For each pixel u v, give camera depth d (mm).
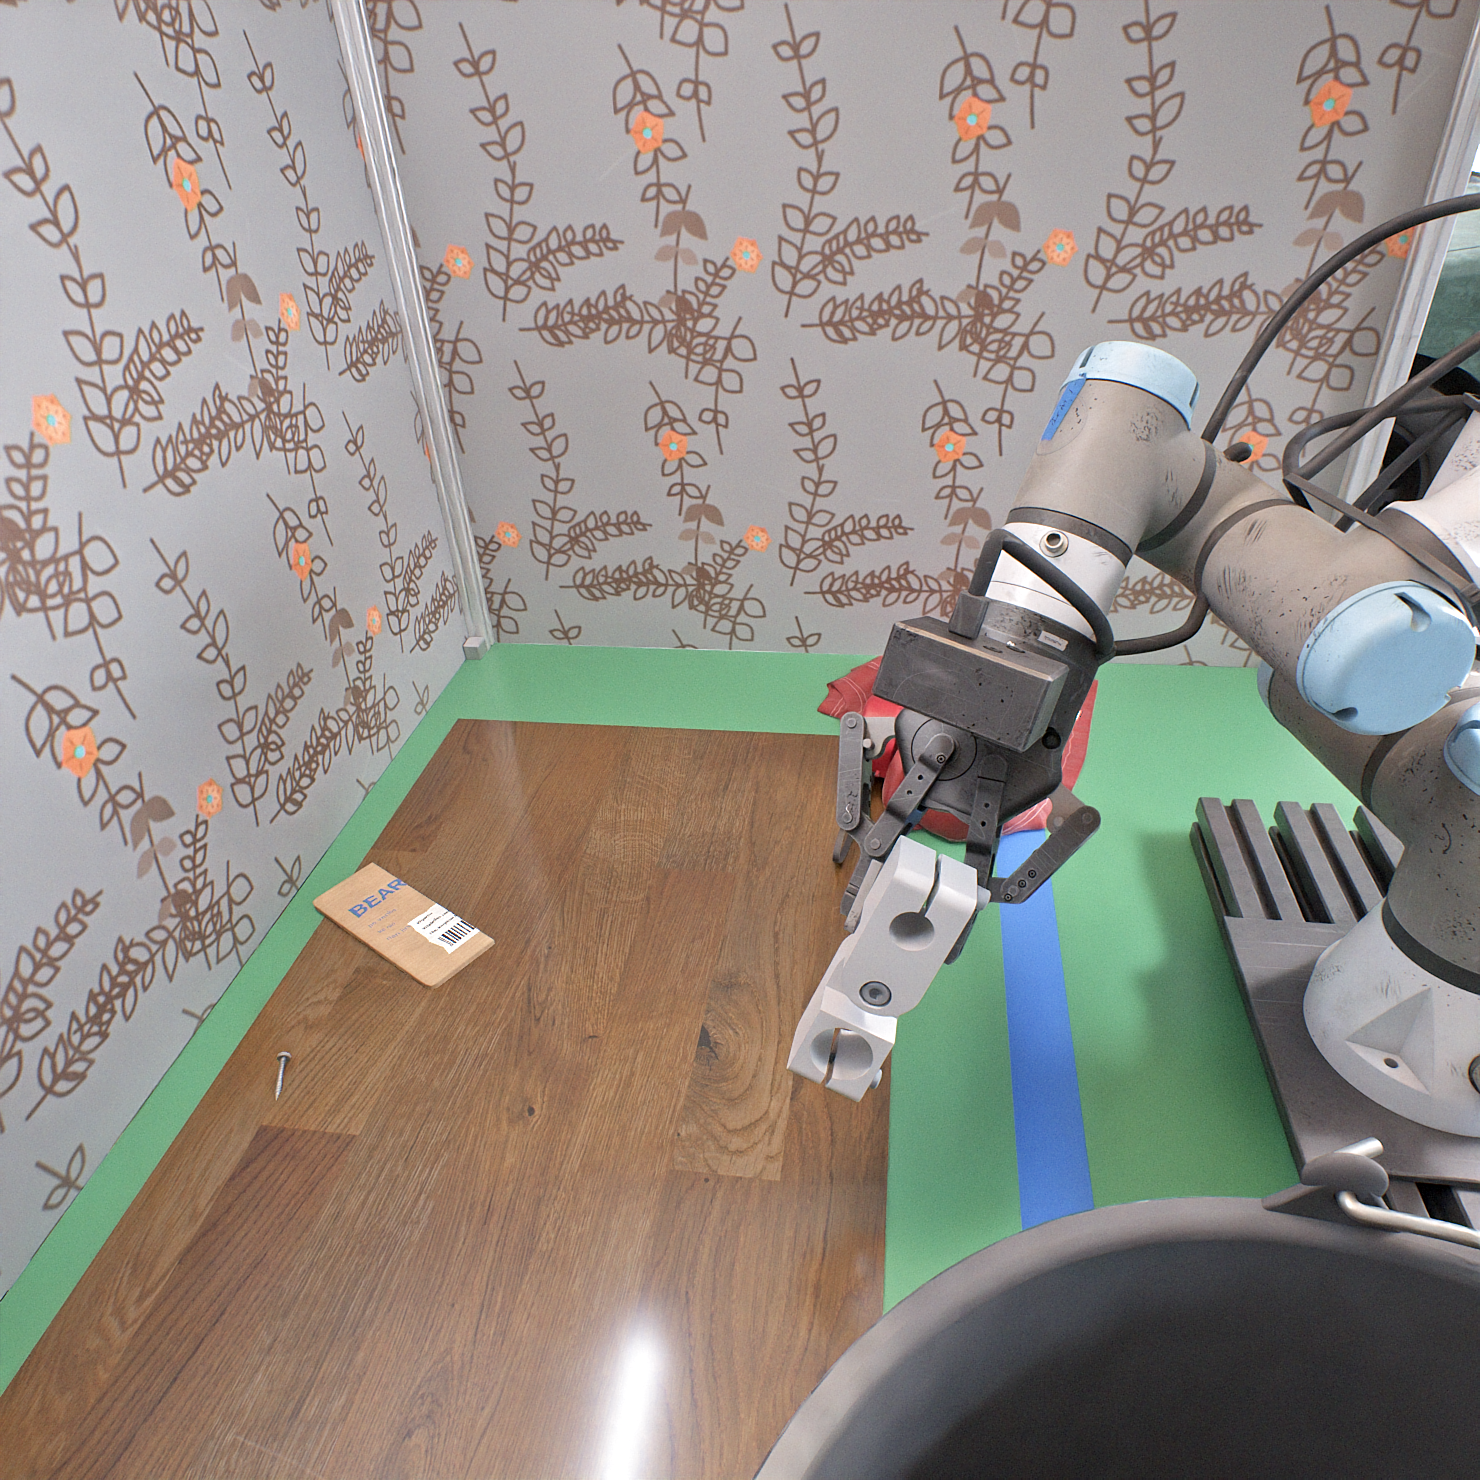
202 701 688
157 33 620
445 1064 660
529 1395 496
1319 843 749
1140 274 839
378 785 920
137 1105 644
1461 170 753
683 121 825
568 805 878
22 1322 539
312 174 785
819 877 789
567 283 908
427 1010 698
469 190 877
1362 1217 262
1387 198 785
